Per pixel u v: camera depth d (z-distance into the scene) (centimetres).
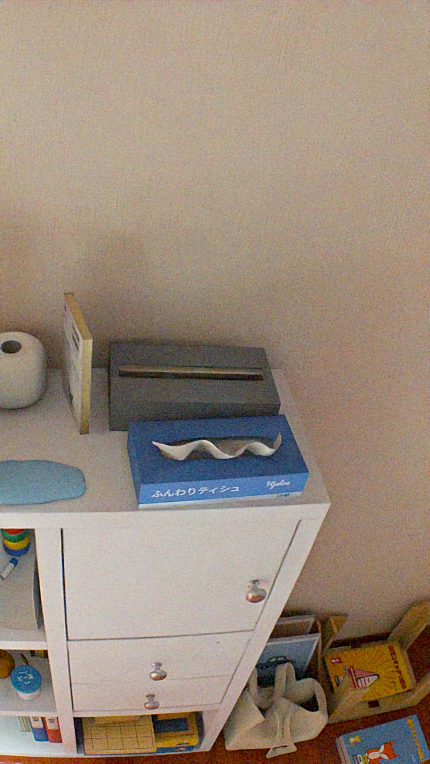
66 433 96.6
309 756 169.0
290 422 105.1
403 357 120.0
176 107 83.4
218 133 86.9
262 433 95.1
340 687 168.0
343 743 168.2
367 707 179.2
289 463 91.3
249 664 127.1
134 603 104.1
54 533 88.4
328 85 84.0
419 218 100.5
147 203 92.4
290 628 174.6
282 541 98.3
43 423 97.5
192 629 113.1
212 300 105.2
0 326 101.9
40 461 89.3
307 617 174.2
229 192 93.2
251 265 102.0
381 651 192.6
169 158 88.3
